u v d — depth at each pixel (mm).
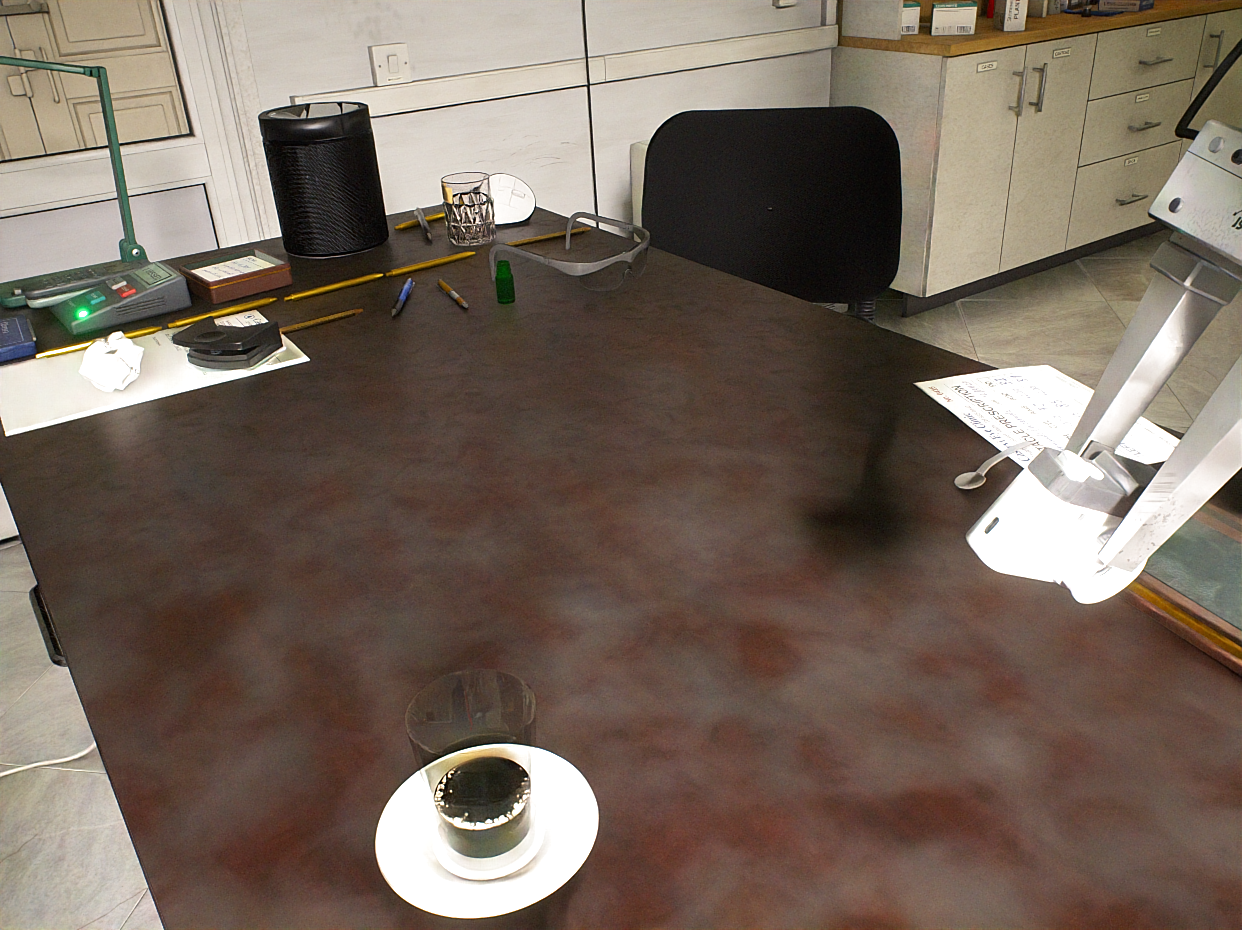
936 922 484
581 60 2674
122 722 632
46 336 1249
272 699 644
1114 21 3206
